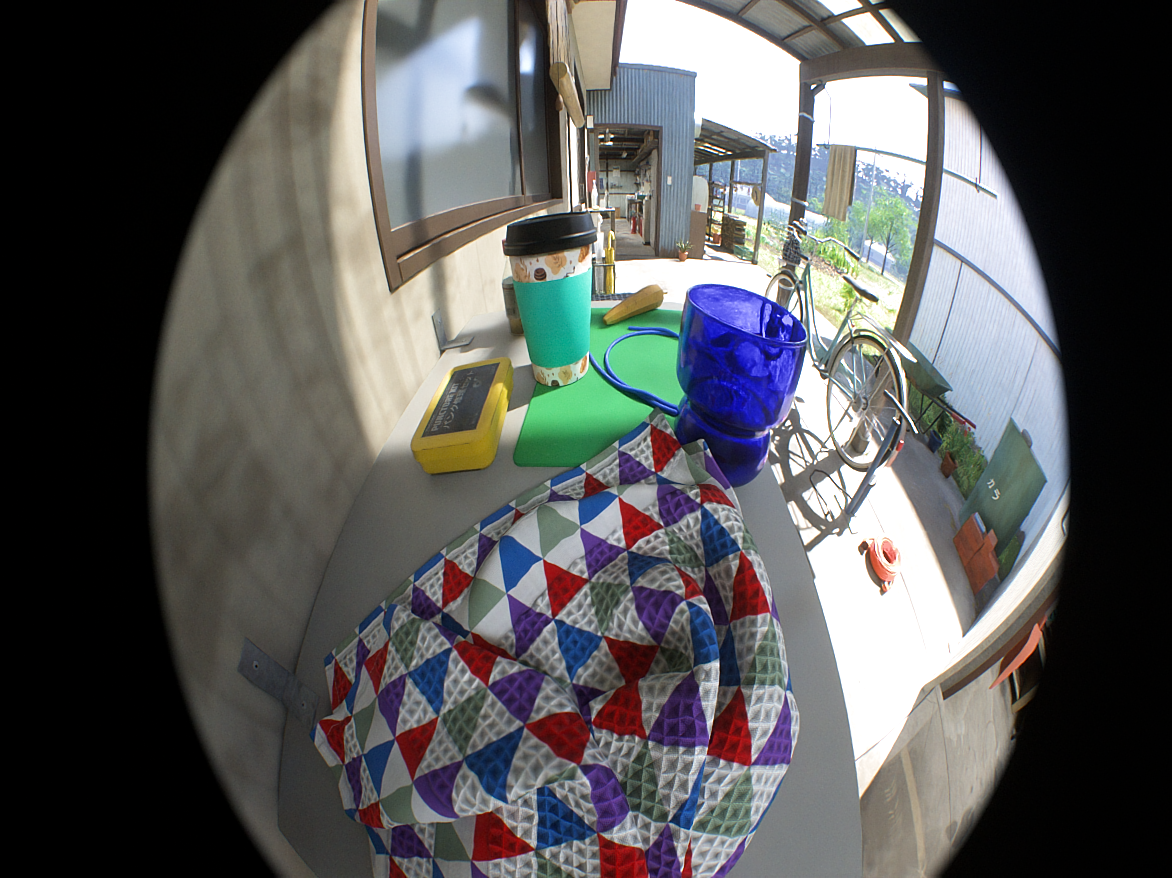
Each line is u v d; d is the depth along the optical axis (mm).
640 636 131
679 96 2773
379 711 94
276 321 95
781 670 100
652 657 129
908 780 337
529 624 146
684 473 188
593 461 215
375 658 116
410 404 289
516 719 95
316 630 121
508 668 114
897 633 749
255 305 69
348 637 124
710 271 4104
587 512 167
